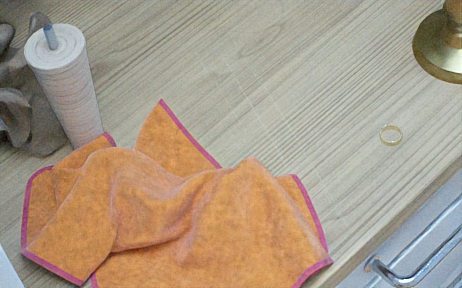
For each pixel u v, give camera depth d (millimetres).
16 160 848
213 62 891
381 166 799
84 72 752
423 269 801
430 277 961
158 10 941
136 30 928
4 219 810
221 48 901
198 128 846
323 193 790
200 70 887
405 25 893
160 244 775
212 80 878
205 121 850
